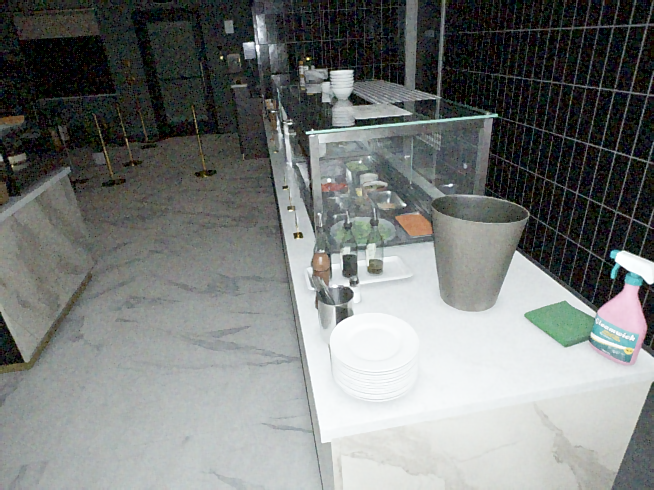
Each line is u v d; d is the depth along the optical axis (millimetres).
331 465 996
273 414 2061
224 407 2118
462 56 3729
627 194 2196
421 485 1035
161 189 5428
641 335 964
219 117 8377
